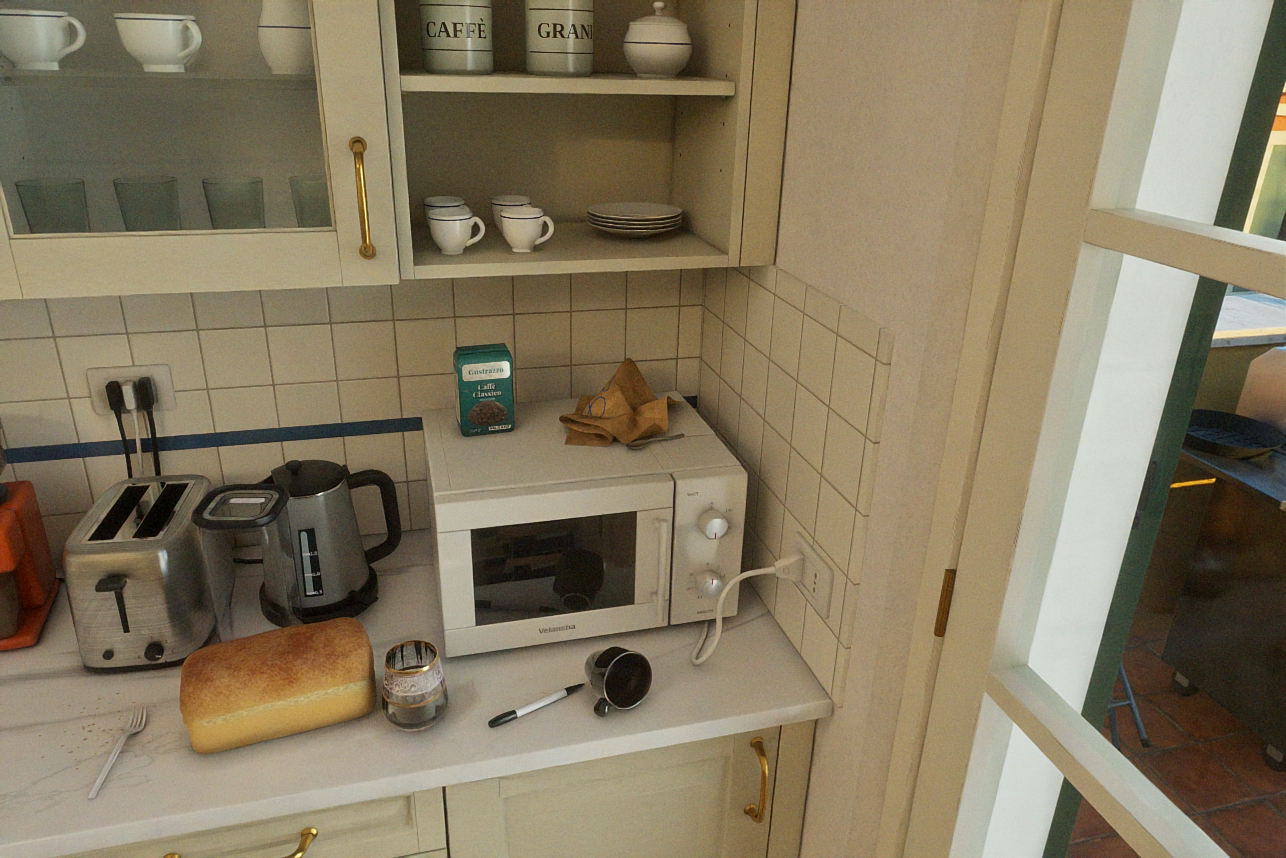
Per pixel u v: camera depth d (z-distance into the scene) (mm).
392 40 1083
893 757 1211
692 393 1708
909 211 987
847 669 1219
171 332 1417
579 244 1345
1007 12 860
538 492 1244
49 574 1405
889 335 1034
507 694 1252
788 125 1259
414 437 1592
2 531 1248
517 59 1391
